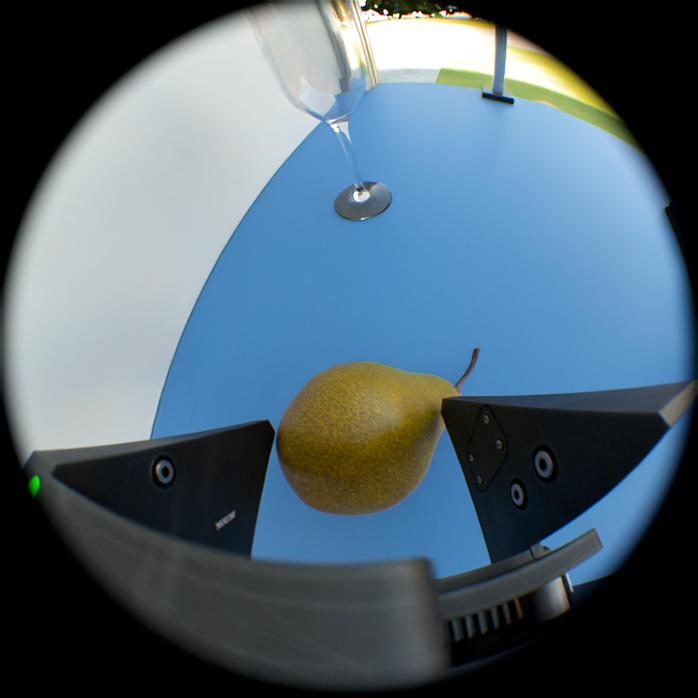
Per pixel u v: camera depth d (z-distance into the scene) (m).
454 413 0.089
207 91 0.127
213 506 0.054
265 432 0.103
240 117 0.179
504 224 0.172
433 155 0.214
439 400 0.113
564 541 0.093
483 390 0.145
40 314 0.079
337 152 0.252
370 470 0.083
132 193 0.124
